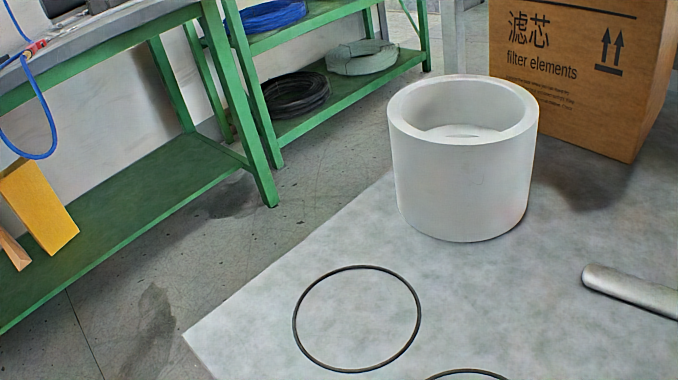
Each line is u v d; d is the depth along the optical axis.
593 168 0.341
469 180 0.269
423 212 0.309
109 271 1.455
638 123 0.306
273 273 0.321
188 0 1.010
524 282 0.266
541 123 0.392
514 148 0.257
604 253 0.267
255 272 1.320
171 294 1.307
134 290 1.351
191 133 1.829
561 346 0.223
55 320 1.294
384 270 0.299
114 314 1.275
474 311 0.258
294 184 1.663
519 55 0.369
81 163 1.604
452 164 0.265
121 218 1.399
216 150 1.646
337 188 1.587
